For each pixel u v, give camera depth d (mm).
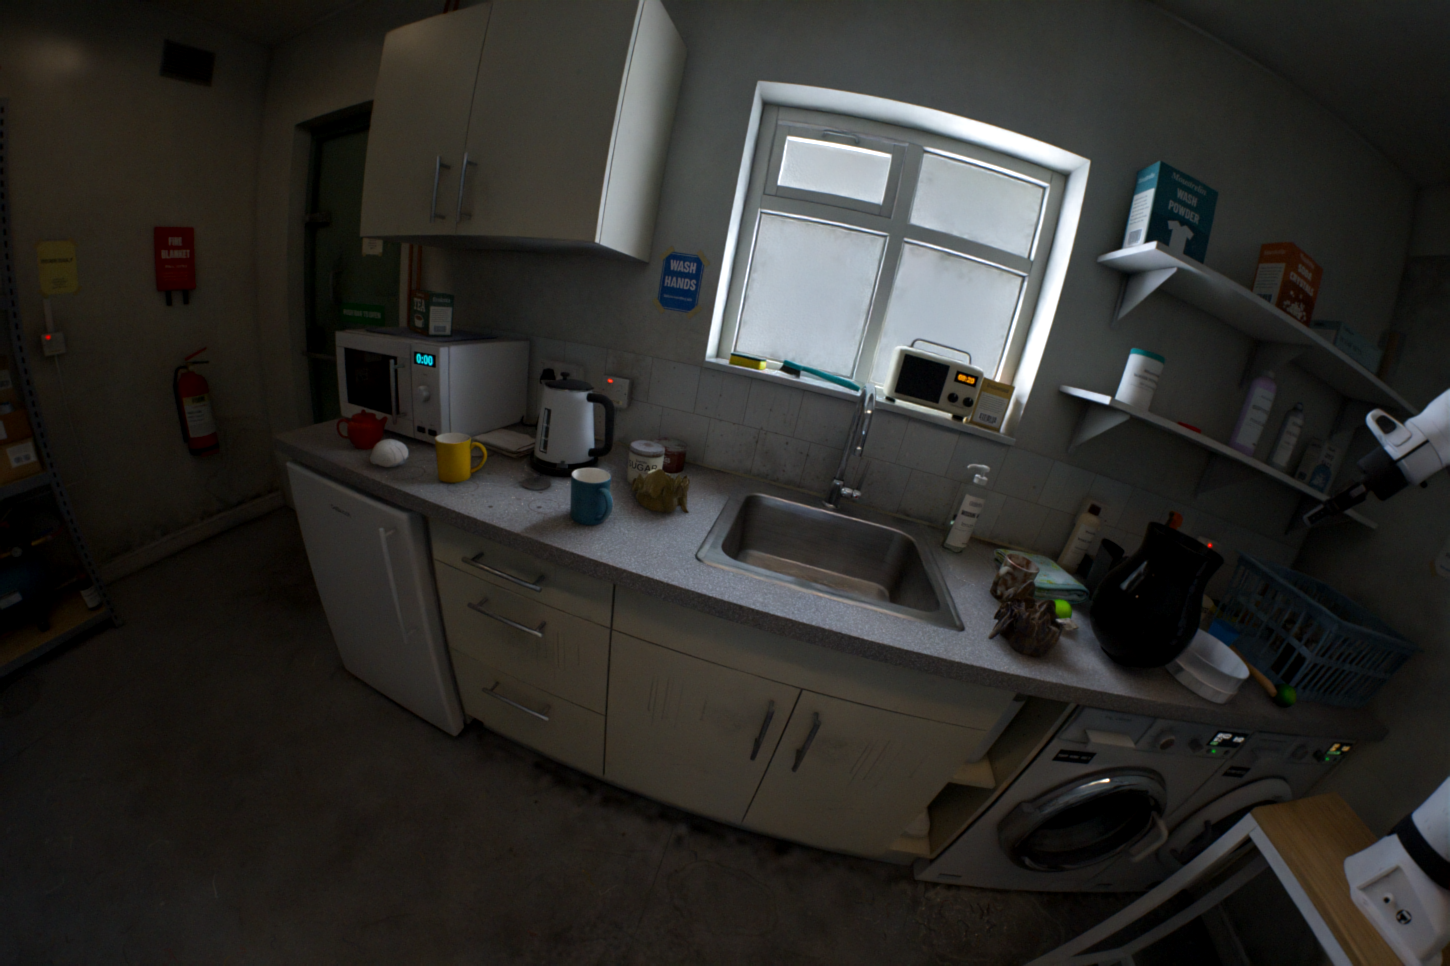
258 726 923
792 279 1197
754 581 761
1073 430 1001
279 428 1795
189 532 1436
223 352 1456
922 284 1115
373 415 934
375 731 1086
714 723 863
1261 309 588
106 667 771
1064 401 984
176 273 1100
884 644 655
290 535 1790
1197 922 692
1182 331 826
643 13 654
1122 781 664
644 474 1039
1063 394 979
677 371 1204
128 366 1020
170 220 1004
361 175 1321
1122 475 999
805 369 1164
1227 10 405
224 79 934
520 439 1131
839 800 874
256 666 1099
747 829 1098
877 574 1142
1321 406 723
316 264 1522
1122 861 796
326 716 1061
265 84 1115
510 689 1002
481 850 881
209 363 1399
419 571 894
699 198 1031
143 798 557
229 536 1617
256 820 694
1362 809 400
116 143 662
